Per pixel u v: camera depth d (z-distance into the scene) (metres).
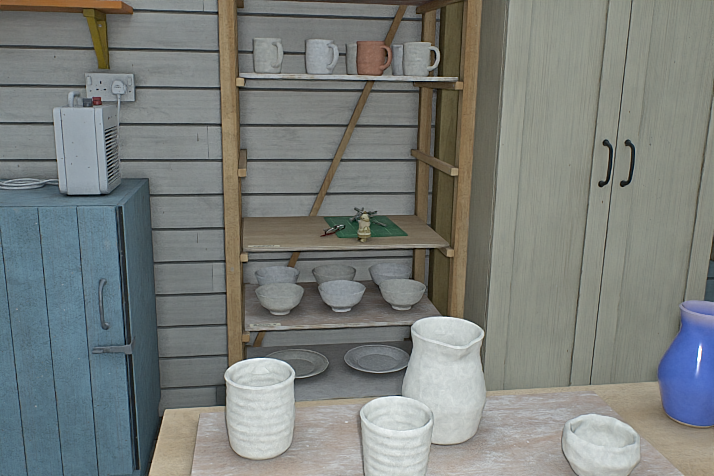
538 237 2.104
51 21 2.105
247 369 0.822
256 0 2.184
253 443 0.769
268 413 0.761
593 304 2.182
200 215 2.321
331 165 2.335
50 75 2.142
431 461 0.785
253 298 2.196
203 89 2.226
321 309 2.105
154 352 2.313
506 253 2.092
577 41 1.974
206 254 2.357
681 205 2.155
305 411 0.896
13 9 2.033
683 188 2.141
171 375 2.443
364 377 2.182
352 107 2.313
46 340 1.841
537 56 1.966
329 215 2.392
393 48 2.117
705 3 2.007
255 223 2.196
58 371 1.867
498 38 1.991
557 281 2.151
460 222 1.940
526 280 2.133
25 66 2.125
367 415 0.710
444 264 2.402
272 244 1.930
